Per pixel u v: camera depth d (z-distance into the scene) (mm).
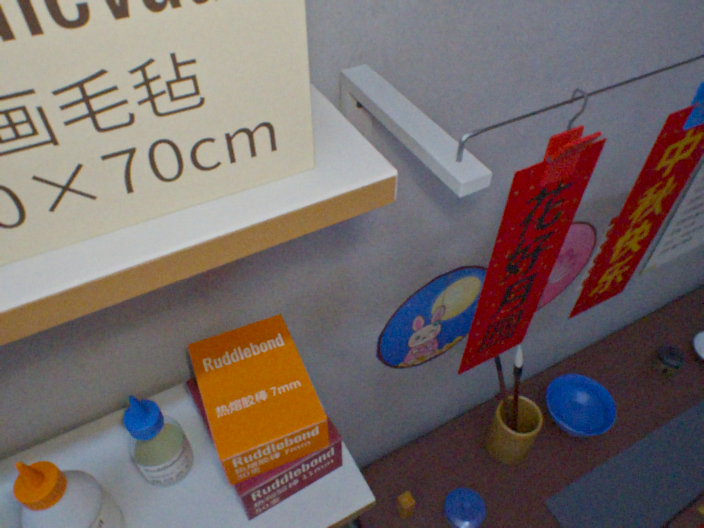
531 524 923
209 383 479
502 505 945
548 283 907
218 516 509
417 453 1008
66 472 451
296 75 209
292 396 470
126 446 556
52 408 544
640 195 530
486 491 961
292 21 194
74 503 432
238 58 194
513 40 523
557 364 1138
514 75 554
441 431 1037
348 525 556
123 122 189
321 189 234
